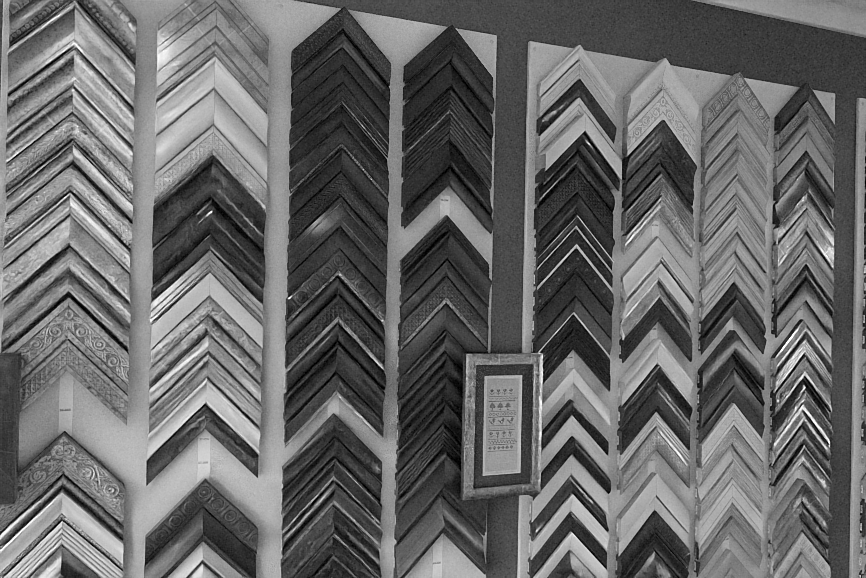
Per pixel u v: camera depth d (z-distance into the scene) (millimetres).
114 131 1478
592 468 1891
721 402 2062
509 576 1850
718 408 2053
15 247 1419
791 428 2164
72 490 1454
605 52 1960
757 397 2113
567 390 1899
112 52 1474
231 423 1568
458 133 1764
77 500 1468
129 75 1489
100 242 1475
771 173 2161
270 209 1618
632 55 1992
